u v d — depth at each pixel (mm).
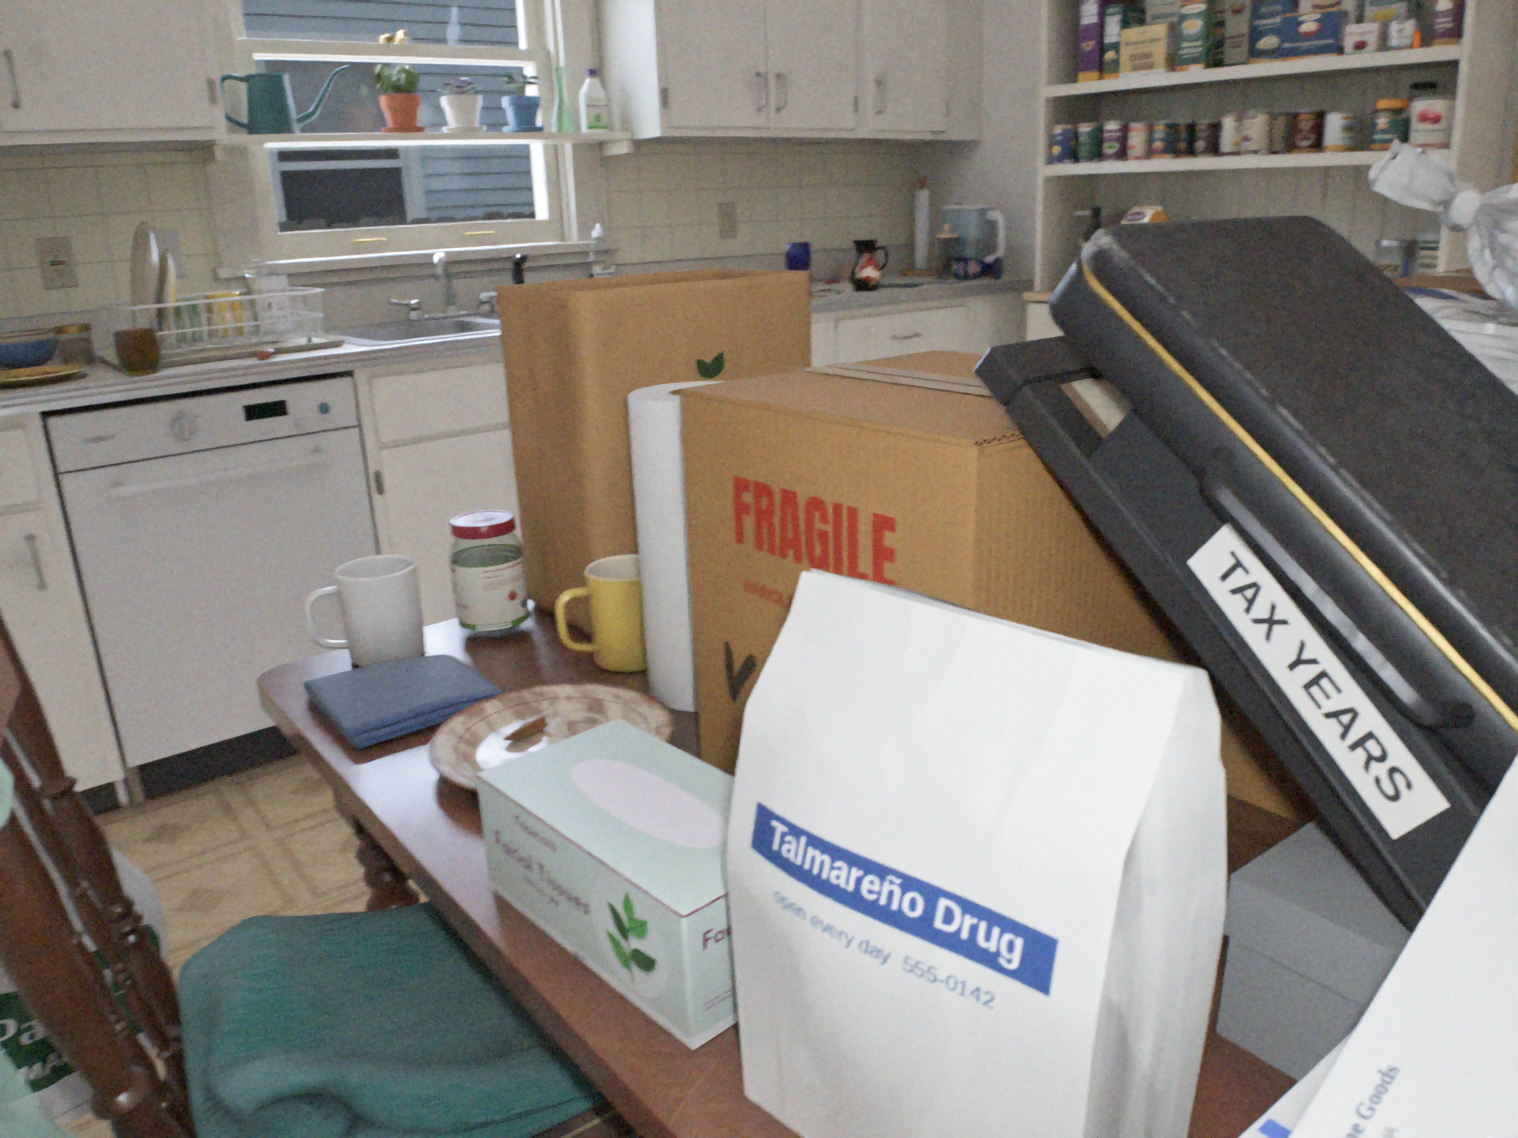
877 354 3307
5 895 488
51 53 2110
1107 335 505
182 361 2226
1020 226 3758
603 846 626
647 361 1103
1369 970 500
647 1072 576
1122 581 686
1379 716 443
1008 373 574
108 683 2189
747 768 499
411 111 2758
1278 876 550
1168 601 532
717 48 3058
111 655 2180
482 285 3109
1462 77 2374
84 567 2114
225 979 879
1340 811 487
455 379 2505
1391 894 477
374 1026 908
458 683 1037
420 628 1135
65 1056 537
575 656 1128
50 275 2456
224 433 2220
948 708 437
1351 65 2552
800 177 3732
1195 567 508
